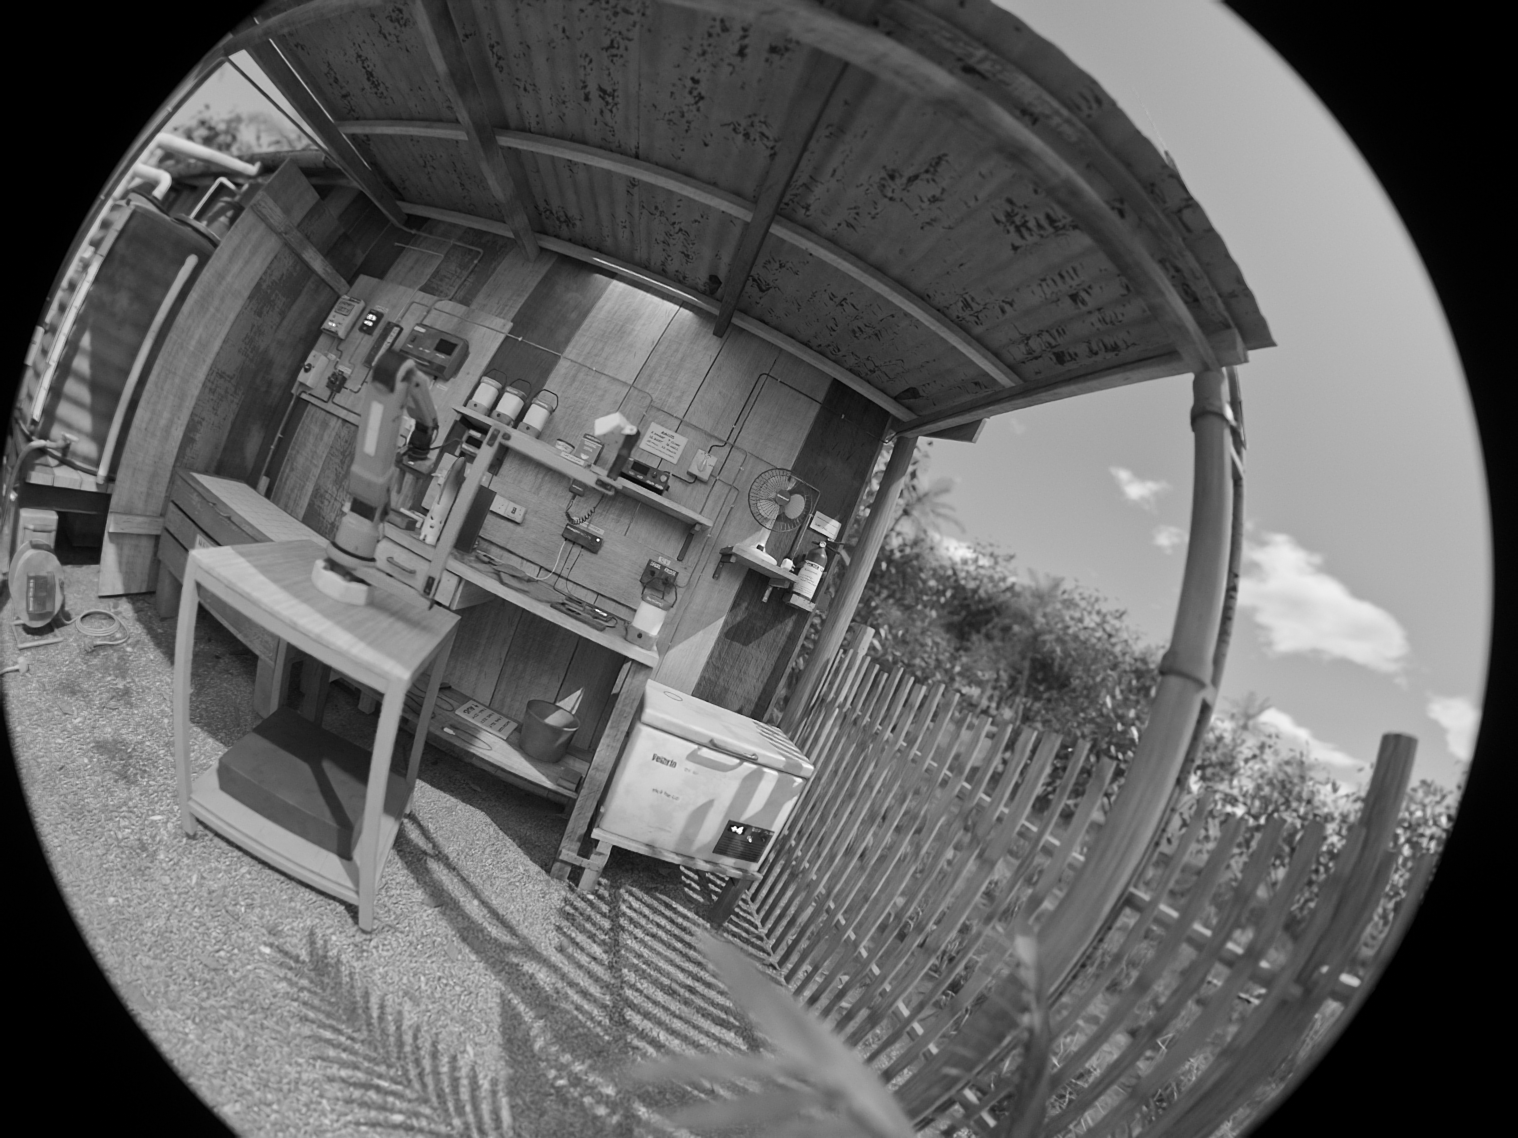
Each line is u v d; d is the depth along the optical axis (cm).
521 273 161.8
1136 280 46.4
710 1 27.6
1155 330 68.1
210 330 69.2
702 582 186.6
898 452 196.6
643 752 130.5
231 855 44.4
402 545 110.6
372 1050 31.3
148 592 74.6
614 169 94.8
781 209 101.6
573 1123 38.9
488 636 166.8
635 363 176.7
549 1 33.1
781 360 191.3
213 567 43.4
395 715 63.1
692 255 142.7
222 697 82.7
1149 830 42.0
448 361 148.2
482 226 144.8
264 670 94.8
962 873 83.3
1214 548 46.4
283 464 136.4
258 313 91.4
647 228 133.7
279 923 41.7
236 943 27.6
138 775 30.9
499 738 140.2
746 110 66.2
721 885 164.6
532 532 167.9
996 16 22.0
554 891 117.3
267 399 122.7
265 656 93.5
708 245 132.8
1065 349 99.6
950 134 53.7
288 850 53.3
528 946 87.9
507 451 166.3
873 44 30.4
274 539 97.7
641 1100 51.4
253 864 48.5
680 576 182.2
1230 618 52.5
